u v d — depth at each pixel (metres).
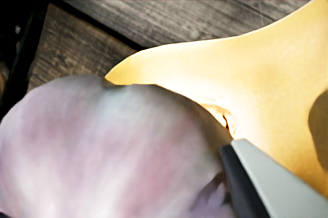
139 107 0.084
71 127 0.081
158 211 0.076
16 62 1.160
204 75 0.227
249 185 0.064
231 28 0.272
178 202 0.077
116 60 0.314
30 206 0.079
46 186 0.078
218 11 0.273
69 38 0.328
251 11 0.264
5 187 0.081
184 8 0.282
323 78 0.202
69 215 0.077
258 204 0.059
